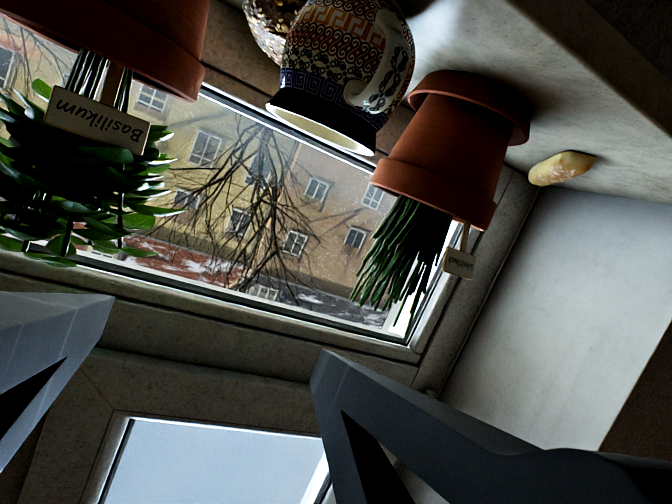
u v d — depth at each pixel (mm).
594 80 242
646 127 273
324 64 230
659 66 290
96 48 206
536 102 308
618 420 406
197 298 464
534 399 489
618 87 243
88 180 266
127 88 261
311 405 522
